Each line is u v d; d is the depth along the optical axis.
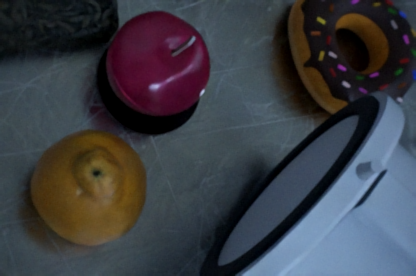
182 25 0.603
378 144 0.510
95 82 0.636
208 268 0.577
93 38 0.631
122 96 0.602
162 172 0.637
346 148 0.519
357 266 0.512
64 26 0.613
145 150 0.637
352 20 0.687
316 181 0.533
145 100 0.594
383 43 0.688
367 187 0.500
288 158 0.633
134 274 0.614
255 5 0.692
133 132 0.637
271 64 0.685
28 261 0.593
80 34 0.615
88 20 0.619
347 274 0.513
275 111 0.677
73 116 0.625
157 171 0.636
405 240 0.501
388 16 0.684
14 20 0.602
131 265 0.615
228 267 0.535
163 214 0.630
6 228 0.594
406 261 0.512
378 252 0.512
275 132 0.673
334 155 0.545
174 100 0.597
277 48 0.690
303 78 0.673
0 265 0.587
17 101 0.615
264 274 0.504
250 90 0.674
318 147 0.598
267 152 0.667
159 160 0.638
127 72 0.589
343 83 0.657
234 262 0.532
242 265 0.514
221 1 0.684
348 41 0.712
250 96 0.673
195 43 0.602
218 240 0.617
